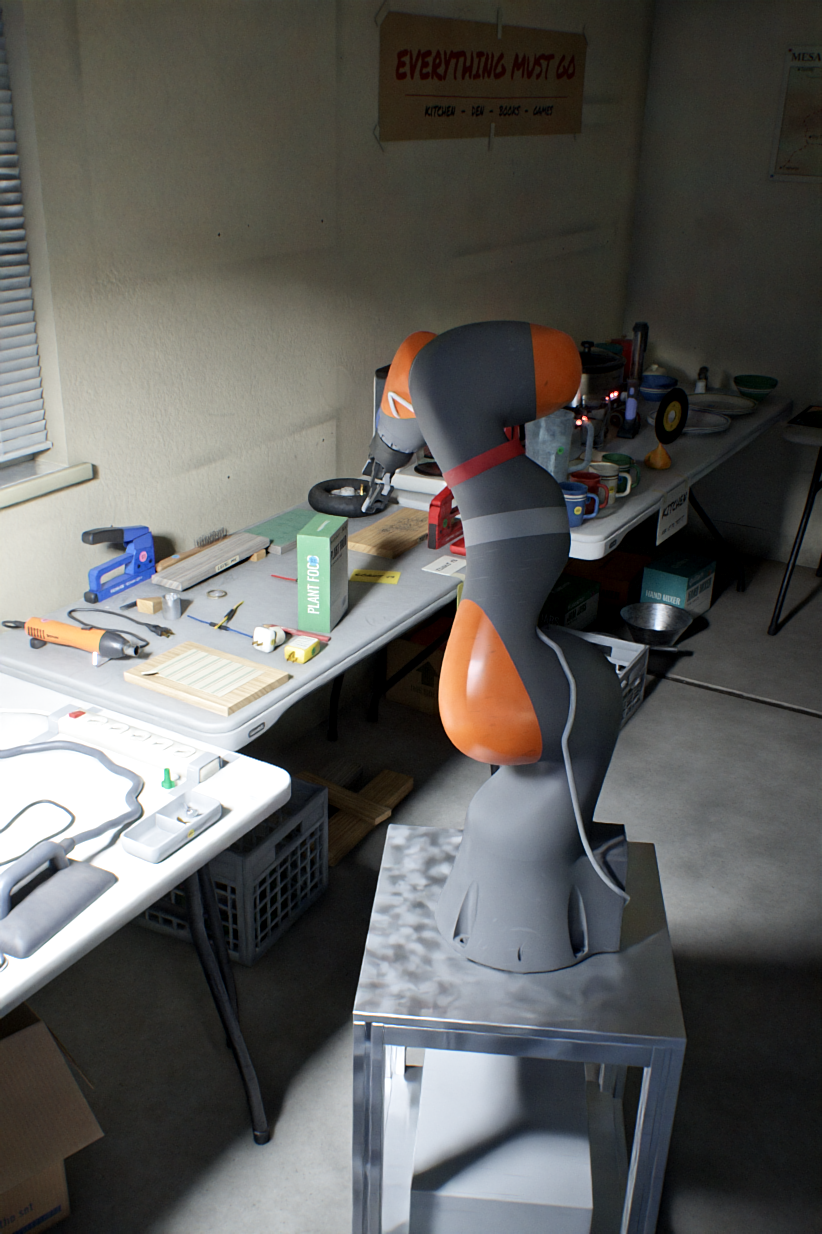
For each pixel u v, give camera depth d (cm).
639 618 422.5
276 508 314.8
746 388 424.4
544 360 151.0
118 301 248.7
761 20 428.4
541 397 152.5
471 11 337.5
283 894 278.7
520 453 152.4
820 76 425.0
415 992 158.7
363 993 158.3
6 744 196.2
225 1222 201.5
